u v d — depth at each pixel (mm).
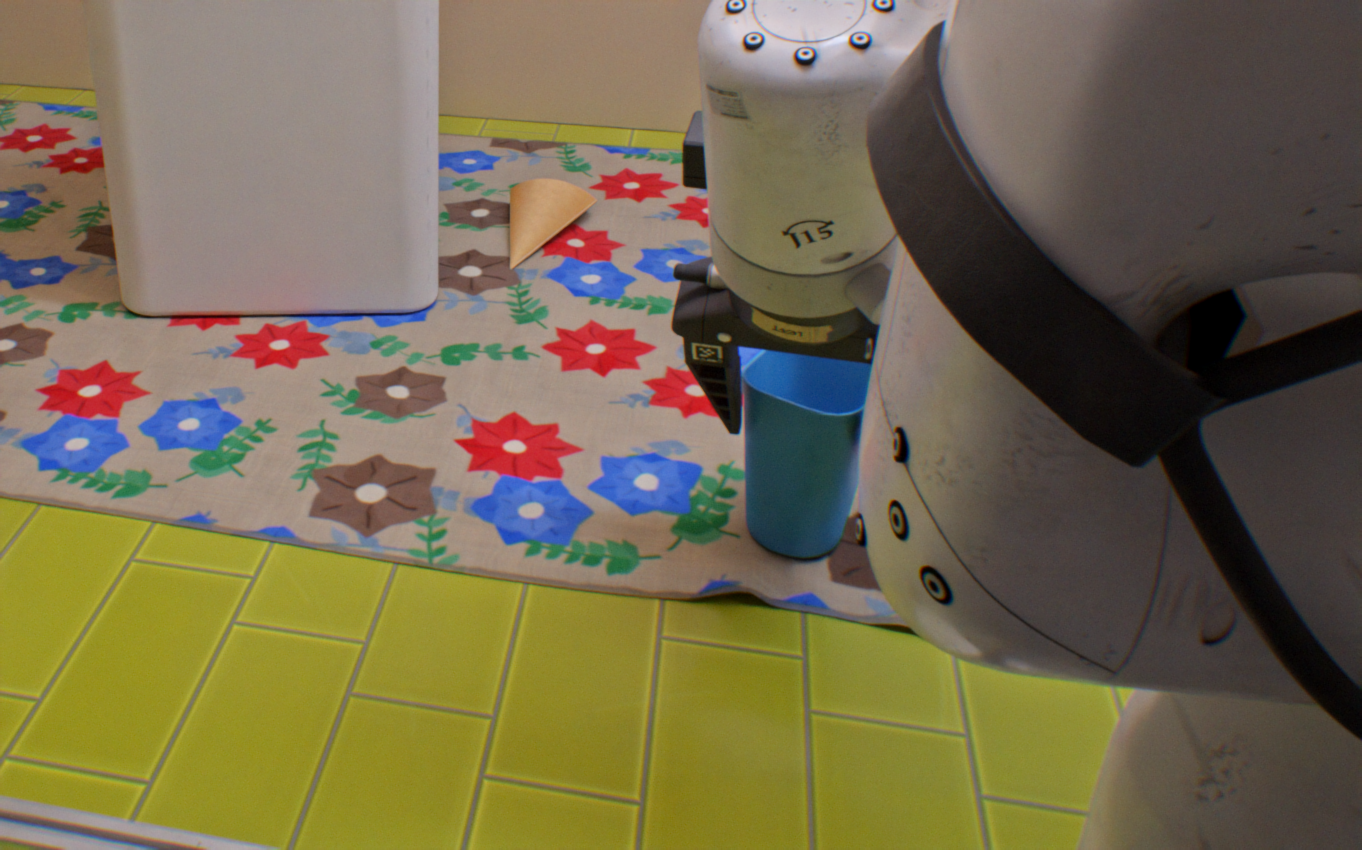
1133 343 211
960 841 555
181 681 640
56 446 814
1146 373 211
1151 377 211
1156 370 210
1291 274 227
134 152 890
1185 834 310
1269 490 245
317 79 867
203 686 637
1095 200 209
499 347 912
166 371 889
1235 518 225
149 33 851
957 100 244
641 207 1112
